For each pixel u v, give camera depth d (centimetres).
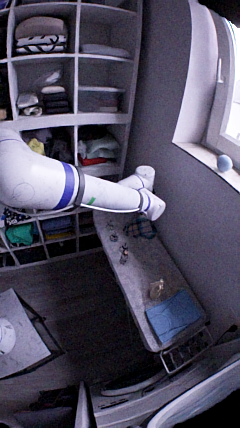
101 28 76.9
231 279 54.5
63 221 149.4
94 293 159.8
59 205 34.4
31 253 165.9
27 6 35.7
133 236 103.9
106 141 112.8
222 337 54.2
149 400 34.5
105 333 130.2
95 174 121.2
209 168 60.3
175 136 77.1
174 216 89.3
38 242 154.8
